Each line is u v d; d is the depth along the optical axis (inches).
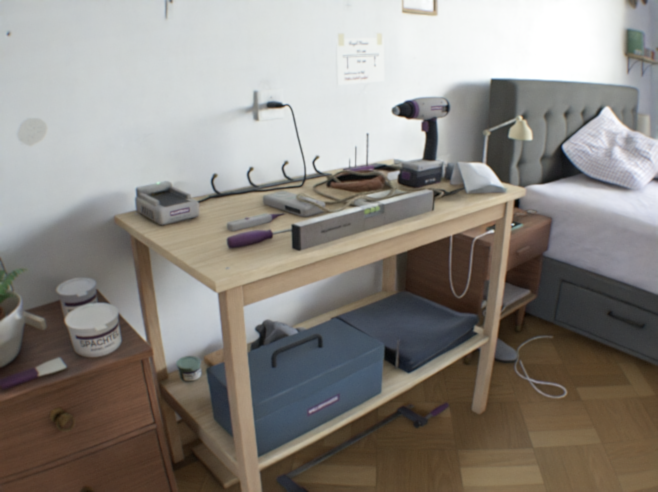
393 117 73.54
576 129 101.78
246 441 42.95
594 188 91.76
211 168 57.47
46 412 36.50
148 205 47.56
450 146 87.80
